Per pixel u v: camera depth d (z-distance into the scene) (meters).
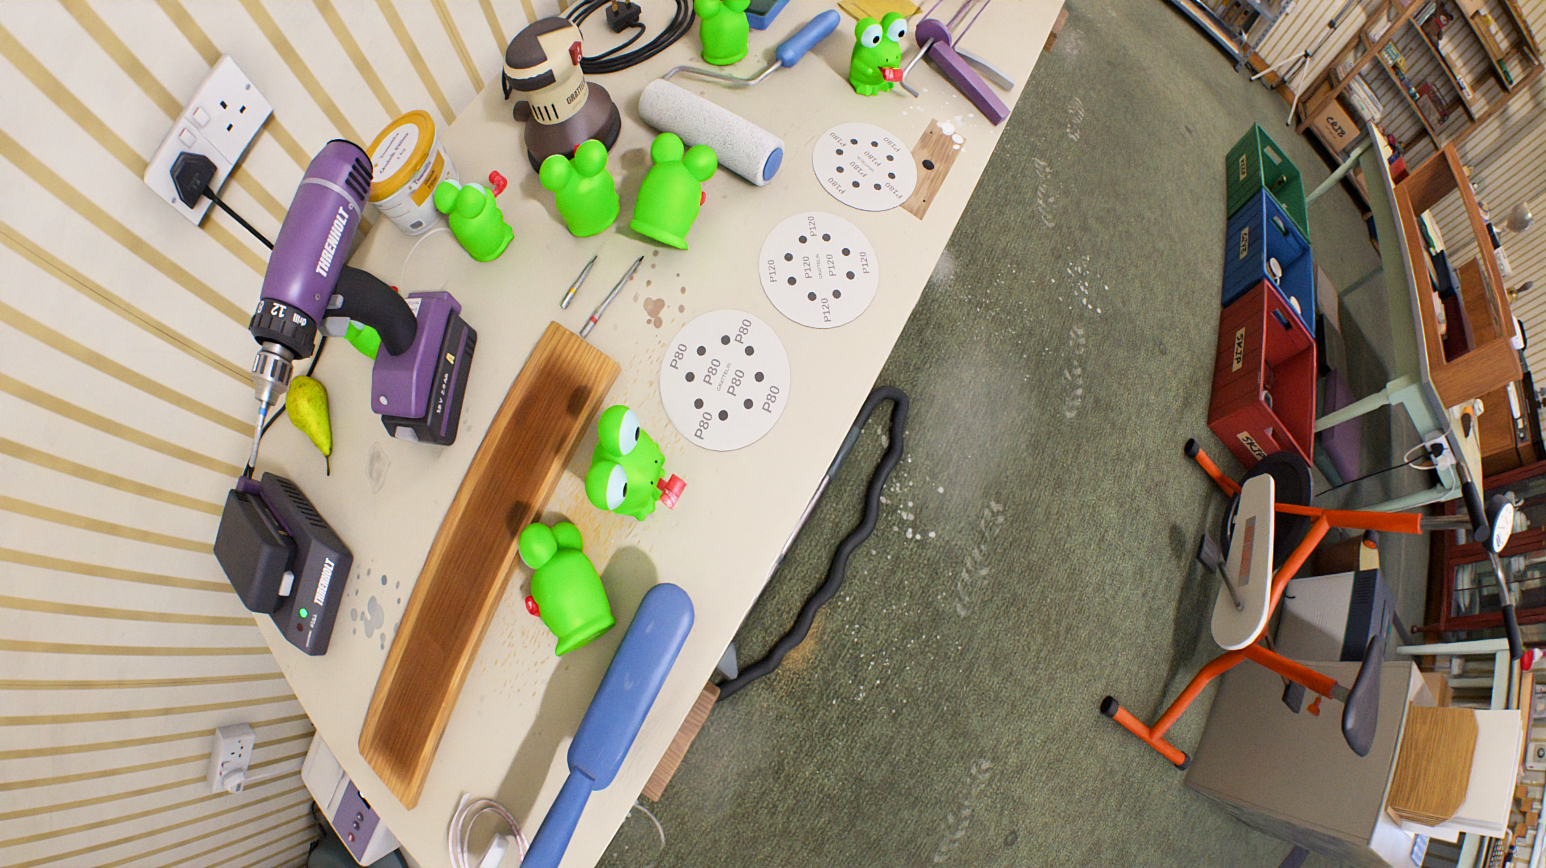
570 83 0.437
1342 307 1.523
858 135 0.537
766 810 1.083
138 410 0.259
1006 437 1.299
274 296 0.217
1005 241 1.438
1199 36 1.943
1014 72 0.585
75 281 0.139
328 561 0.379
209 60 0.202
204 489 0.389
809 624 1.162
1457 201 1.051
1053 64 1.679
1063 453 1.293
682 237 0.467
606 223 0.493
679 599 0.361
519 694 0.400
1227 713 1.040
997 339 1.361
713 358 0.471
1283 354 1.284
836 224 0.507
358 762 0.368
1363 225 1.733
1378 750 0.468
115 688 0.240
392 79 0.442
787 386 0.467
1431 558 1.215
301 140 0.364
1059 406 1.323
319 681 0.384
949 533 1.241
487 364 0.468
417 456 0.445
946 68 0.551
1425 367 0.613
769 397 0.464
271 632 0.390
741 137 0.473
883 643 1.180
